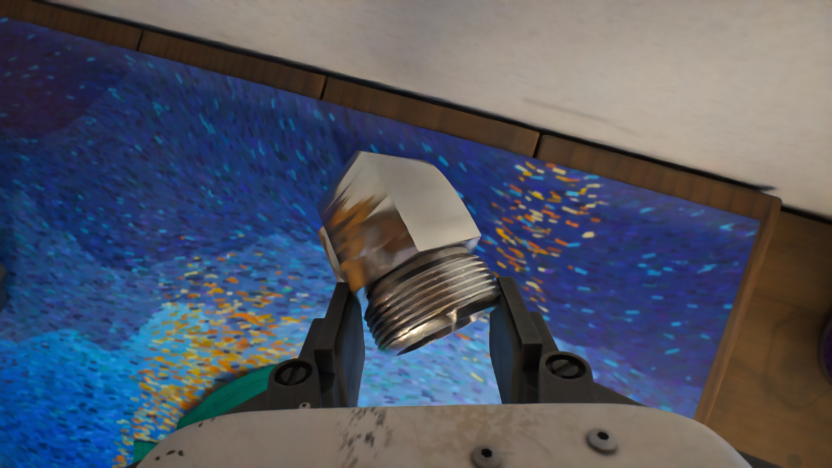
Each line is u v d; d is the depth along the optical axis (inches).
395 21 7.37
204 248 11.91
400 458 2.61
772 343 10.93
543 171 10.57
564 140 10.57
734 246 9.94
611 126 9.33
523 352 4.42
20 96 12.79
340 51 9.79
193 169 11.95
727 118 7.19
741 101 6.46
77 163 12.50
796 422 10.86
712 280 10.02
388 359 11.17
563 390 3.88
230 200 11.79
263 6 8.46
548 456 2.58
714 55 5.49
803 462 10.84
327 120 11.37
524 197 10.64
